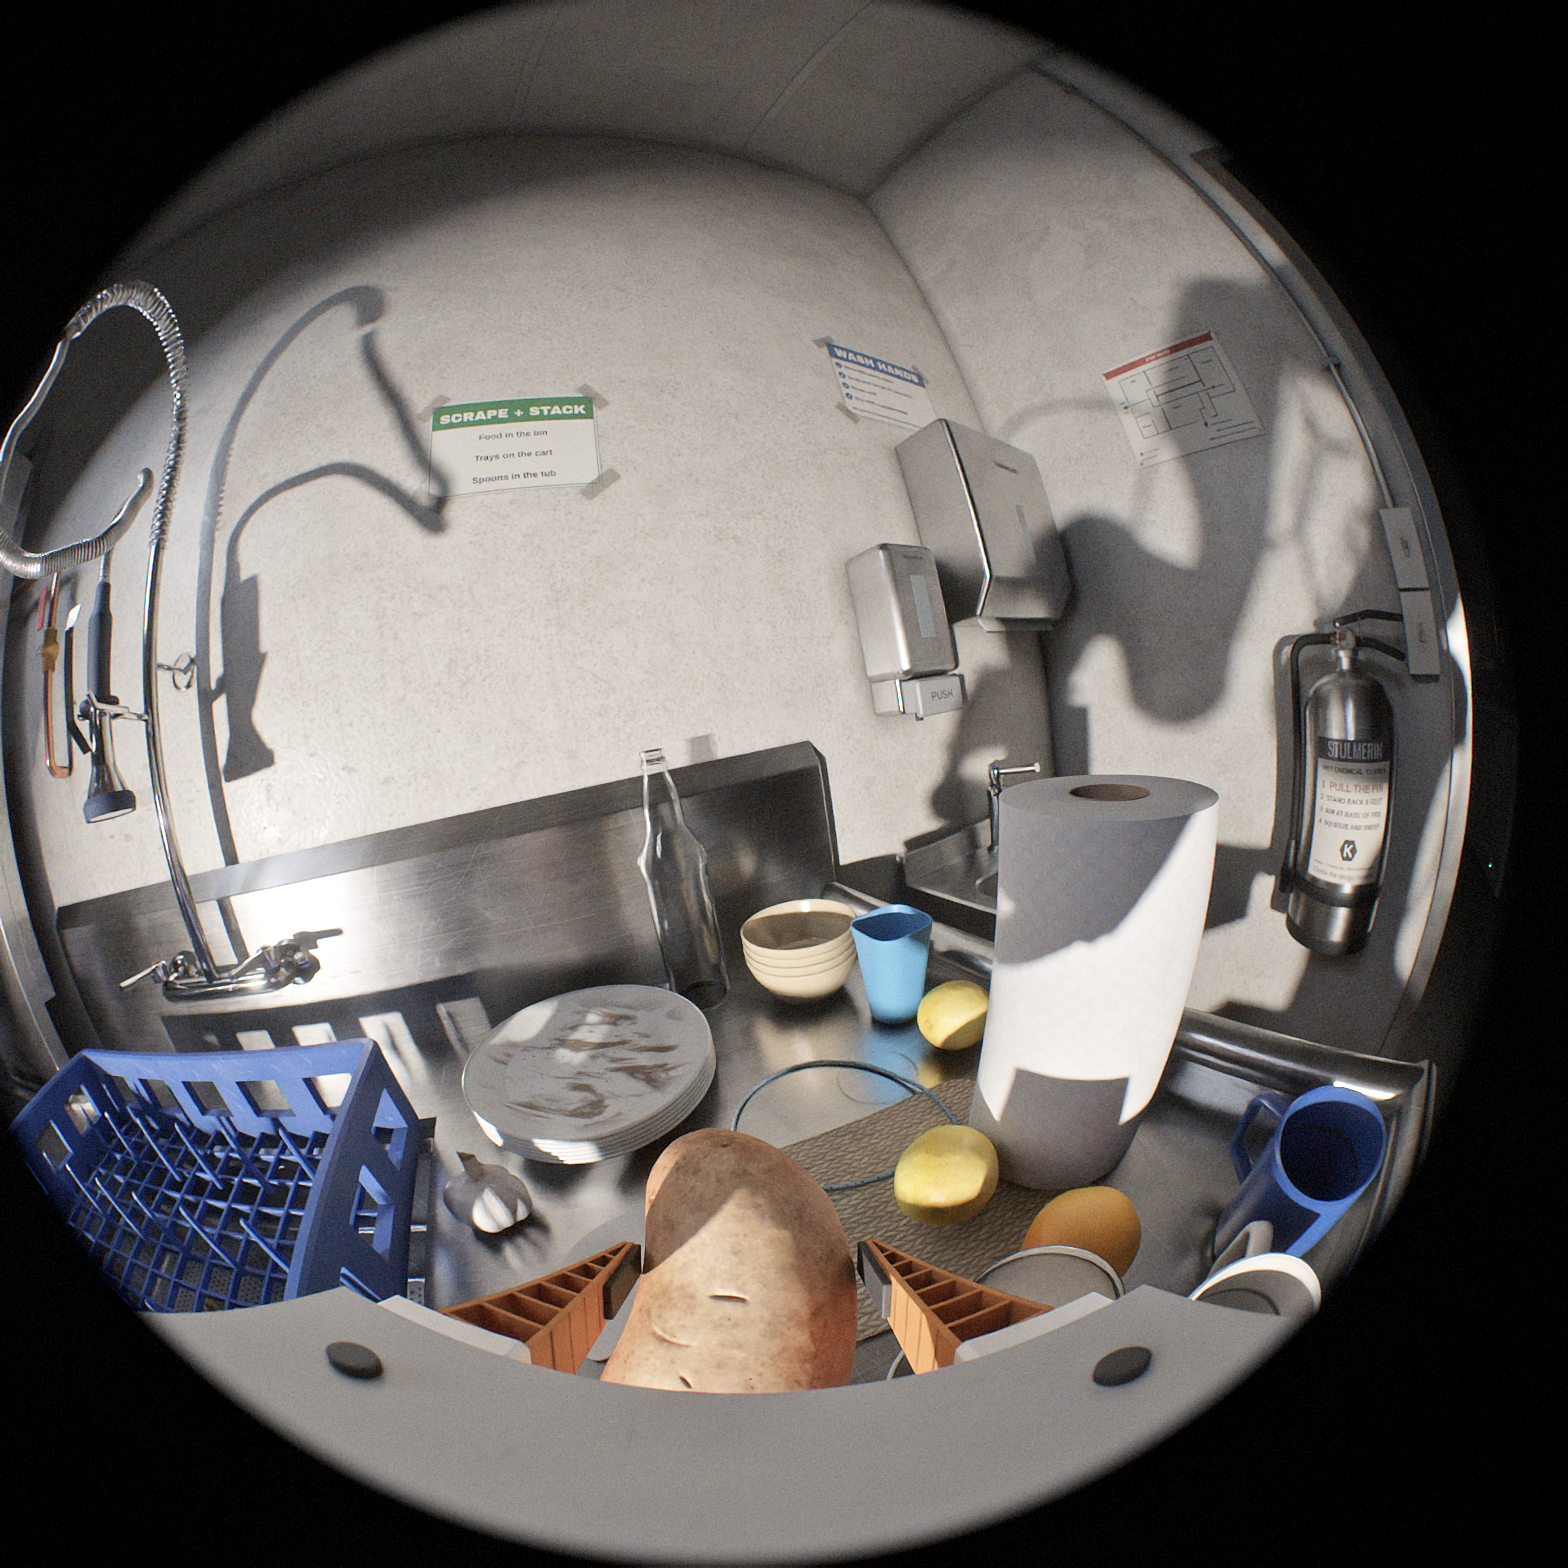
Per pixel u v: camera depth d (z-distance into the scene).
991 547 0.616
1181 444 0.446
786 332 0.617
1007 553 0.633
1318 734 0.300
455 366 0.431
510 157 0.357
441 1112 0.326
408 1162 0.239
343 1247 0.112
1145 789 0.191
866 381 0.682
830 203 0.661
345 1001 0.403
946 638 0.622
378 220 0.300
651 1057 0.374
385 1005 0.423
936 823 0.750
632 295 0.512
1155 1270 0.080
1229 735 0.526
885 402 0.699
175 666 0.304
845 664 0.668
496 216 0.394
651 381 0.538
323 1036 0.387
